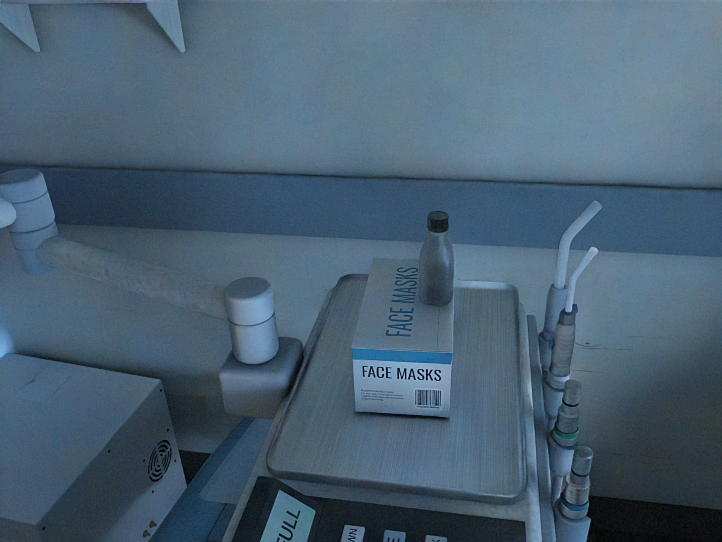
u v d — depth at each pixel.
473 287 0.897
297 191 1.383
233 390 0.727
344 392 0.718
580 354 1.492
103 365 1.777
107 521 1.498
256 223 1.439
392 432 0.662
